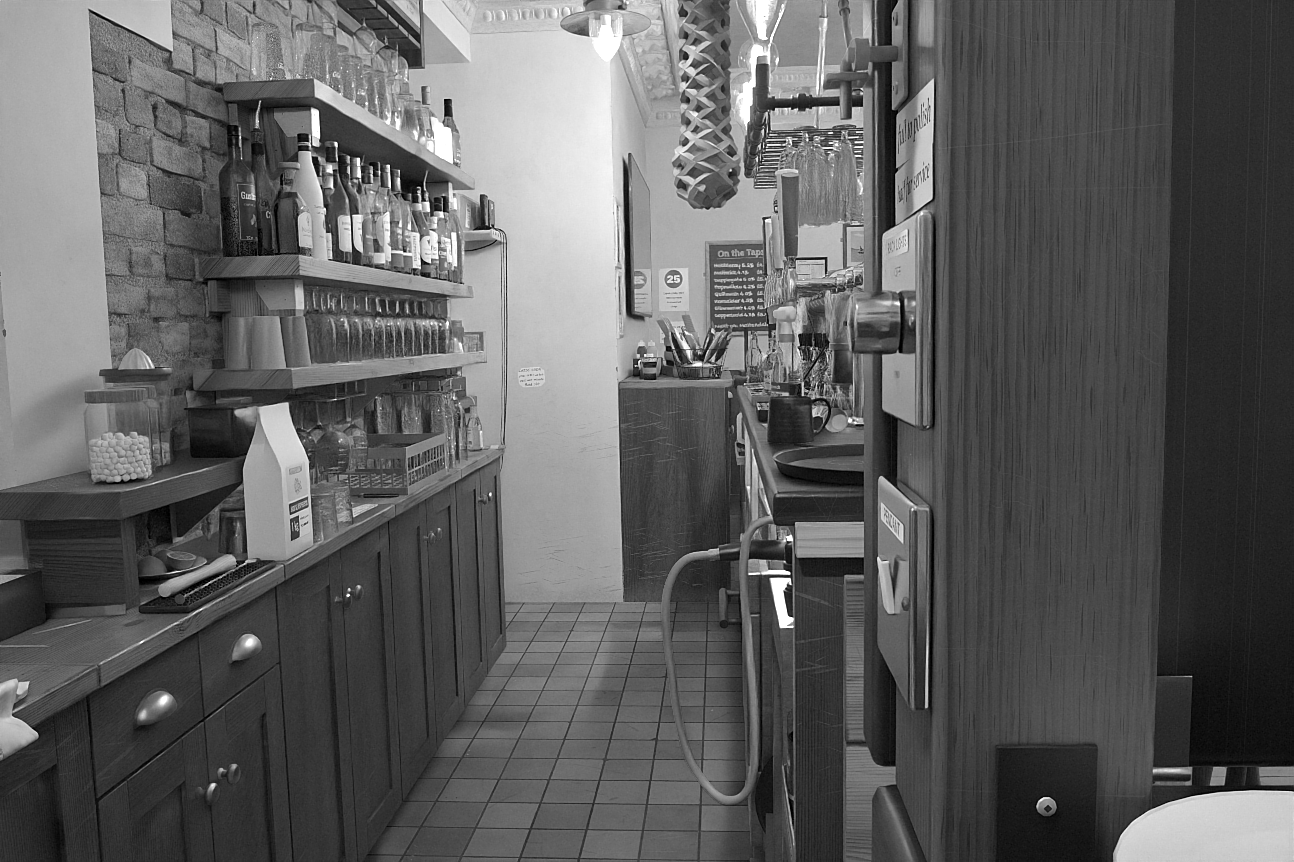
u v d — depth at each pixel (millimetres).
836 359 2886
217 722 1717
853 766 1379
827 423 2249
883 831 477
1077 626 401
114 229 1948
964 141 385
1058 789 405
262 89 2368
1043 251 387
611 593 5030
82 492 1572
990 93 383
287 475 1982
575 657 4186
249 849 1840
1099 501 395
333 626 2243
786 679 1898
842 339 2861
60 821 1305
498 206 4875
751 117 3296
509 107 4824
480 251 4903
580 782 3016
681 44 429
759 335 7202
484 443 4997
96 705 1382
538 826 2749
